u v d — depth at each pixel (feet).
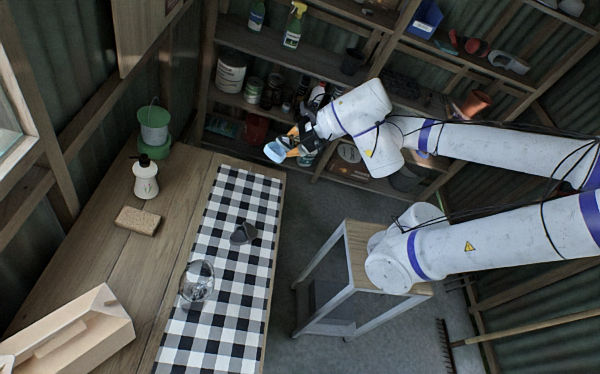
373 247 4.140
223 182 3.742
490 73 5.662
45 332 1.966
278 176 4.096
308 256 6.894
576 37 6.350
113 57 3.207
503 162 2.582
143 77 4.185
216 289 2.957
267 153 2.971
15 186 2.236
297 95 7.145
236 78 6.474
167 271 2.914
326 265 6.906
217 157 3.951
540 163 2.412
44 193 2.395
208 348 2.641
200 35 6.685
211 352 2.631
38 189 2.308
